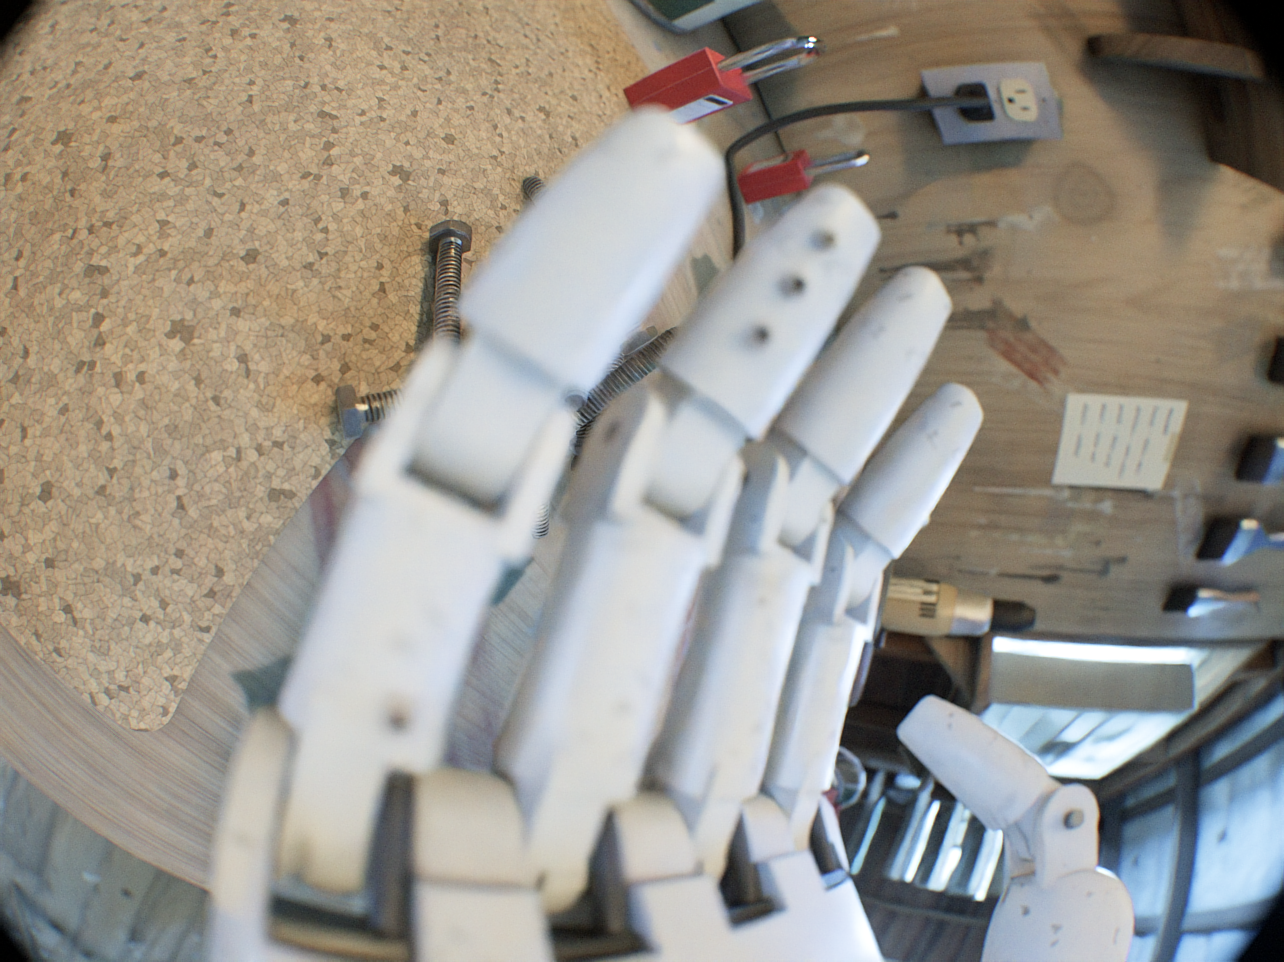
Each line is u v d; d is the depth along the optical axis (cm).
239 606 7.0
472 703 11.9
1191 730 37.7
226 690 6.5
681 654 20.8
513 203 11.7
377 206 8.5
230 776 6.1
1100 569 38.6
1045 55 11.8
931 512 52.1
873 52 20.8
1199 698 31.9
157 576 5.3
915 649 78.5
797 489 5.4
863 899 157.0
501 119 10.8
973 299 31.9
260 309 6.8
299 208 7.0
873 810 134.7
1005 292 29.3
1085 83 11.0
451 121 9.5
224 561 6.5
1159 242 14.8
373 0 6.2
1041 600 48.9
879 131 26.1
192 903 34.2
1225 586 21.8
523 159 11.7
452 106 9.4
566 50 12.2
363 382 9.0
